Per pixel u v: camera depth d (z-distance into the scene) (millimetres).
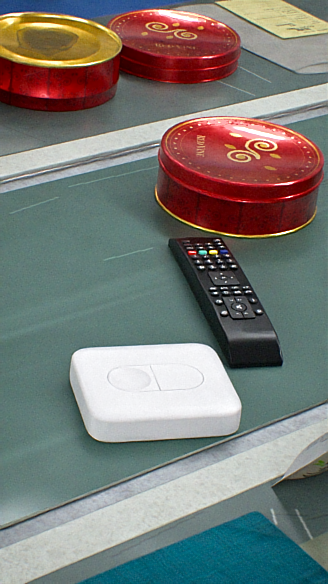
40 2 4279
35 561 1081
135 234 1531
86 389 1240
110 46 1810
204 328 1388
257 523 1141
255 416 1274
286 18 2101
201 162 1556
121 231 1534
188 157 1563
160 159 1582
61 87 1745
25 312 1381
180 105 1812
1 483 1162
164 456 1213
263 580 1086
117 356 1286
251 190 1521
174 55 1865
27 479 1170
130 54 1872
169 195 1569
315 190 1575
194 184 1535
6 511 1134
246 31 2045
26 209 1554
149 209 1582
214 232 1547
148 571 1082
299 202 1554
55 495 1156
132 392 1241
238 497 1168
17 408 1250
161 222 1559
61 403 1262
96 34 1839
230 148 1592
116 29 1922
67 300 1406
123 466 1196
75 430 1231
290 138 1630
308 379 1331
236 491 1174
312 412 1294
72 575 1072
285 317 1419
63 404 1261
